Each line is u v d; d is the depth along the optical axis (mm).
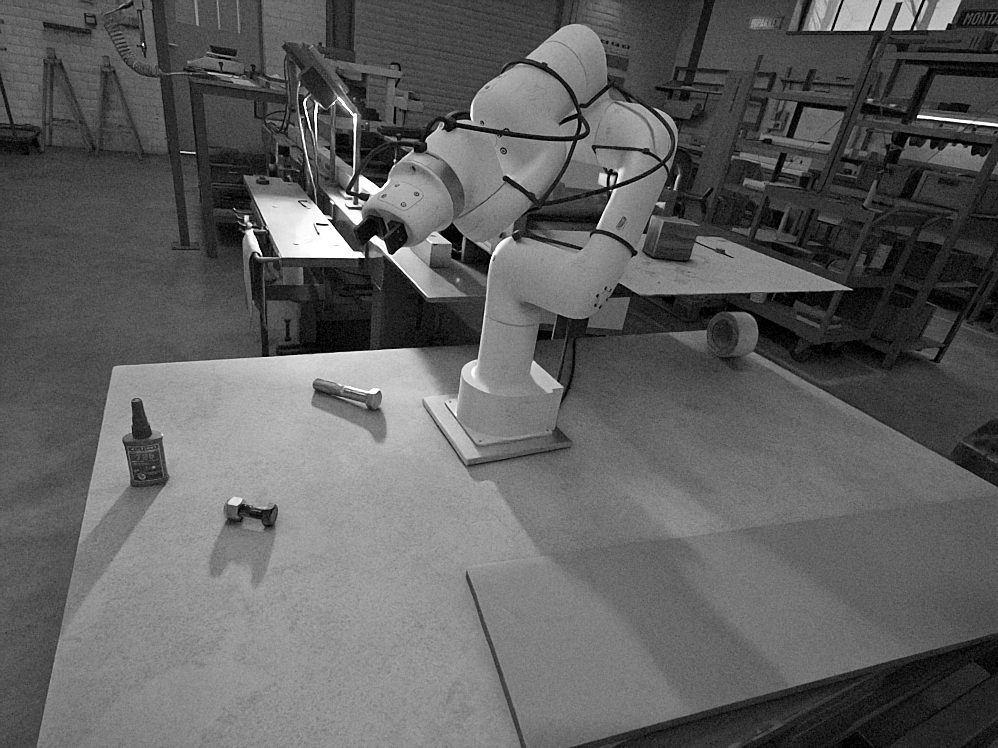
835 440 1013
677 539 691
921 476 944
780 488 848
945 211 2874
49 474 1585
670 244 948
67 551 1366
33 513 1454
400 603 562
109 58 5289
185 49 5845
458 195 559
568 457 836
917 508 834
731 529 744
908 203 3219
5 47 4792
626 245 683
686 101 8012
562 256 706
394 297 1280
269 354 2404
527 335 782
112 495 632
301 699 463
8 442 1676
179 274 3054
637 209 677
